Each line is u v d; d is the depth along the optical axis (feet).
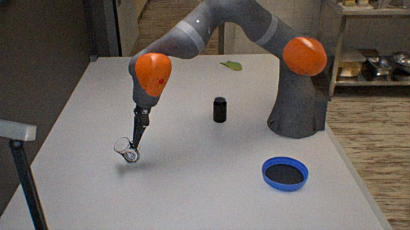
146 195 4.618
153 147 5.498
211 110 6.432
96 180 4.868
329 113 11.287
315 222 4.221
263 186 4.747
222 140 5.643
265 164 5.029
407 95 12.267
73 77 7.121
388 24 13.045
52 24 6.095
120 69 7.985
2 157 4.392
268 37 4.958
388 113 11.267
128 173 4.986
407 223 7.505
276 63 8.210
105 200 4.547
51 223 4.233
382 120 10.920
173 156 5.304
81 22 7.735
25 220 4.275
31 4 5.300
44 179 4.893
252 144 5.547
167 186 4.758
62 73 6.516
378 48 13.469
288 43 4.997
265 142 5.590
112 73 7.808
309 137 5.698
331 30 13.146
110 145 5.549
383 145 9.834
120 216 4.318
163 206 4.453
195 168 5.068
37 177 4.929
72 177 4.924
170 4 22.777
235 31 13.159
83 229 4.154
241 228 4.152
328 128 5.933
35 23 5.423
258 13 4.723
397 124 10.726
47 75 5.831
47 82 5.825
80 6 7.690
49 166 5.128
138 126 4.726
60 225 4.207
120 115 6.307
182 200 4.538
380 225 4.178
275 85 7.261
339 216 4.298
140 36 17.608
